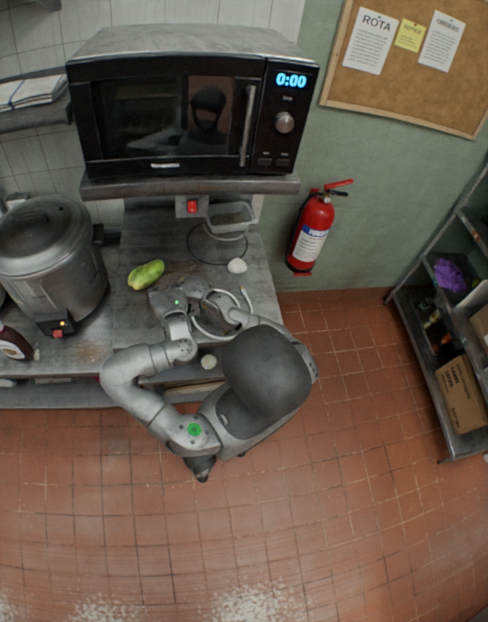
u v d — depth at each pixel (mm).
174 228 1160
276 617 1092
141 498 1380
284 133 640
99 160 633
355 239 1617
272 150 675
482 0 549
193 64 490
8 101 584
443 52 755
